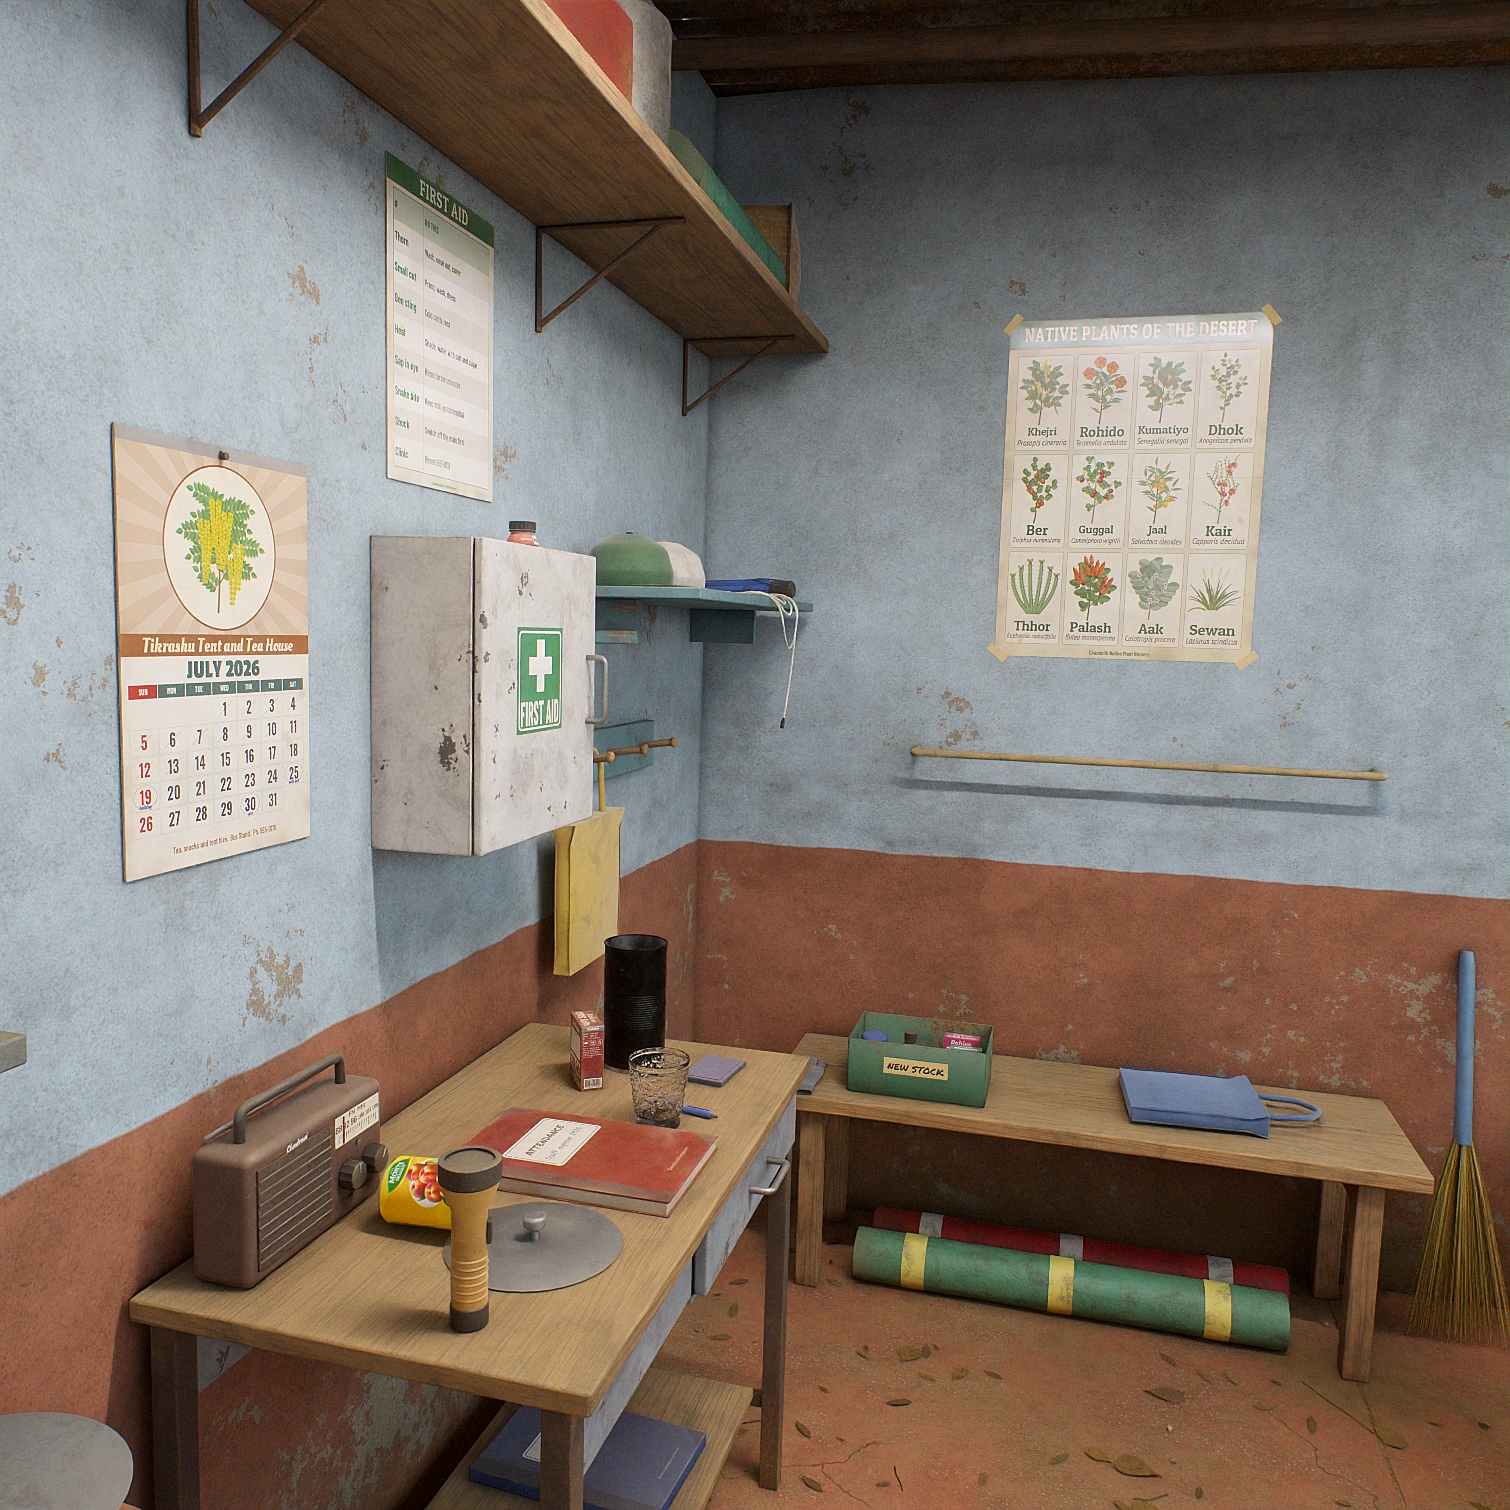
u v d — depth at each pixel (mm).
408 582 1583
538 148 1682
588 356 2246
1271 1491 2076
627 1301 1254
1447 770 2607
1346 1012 2707
